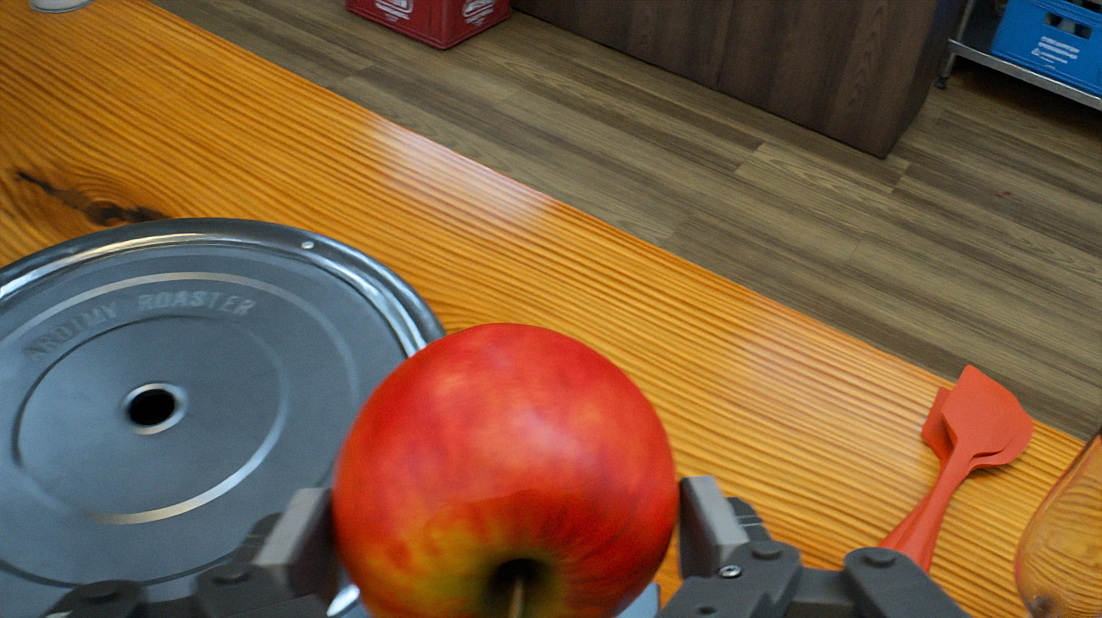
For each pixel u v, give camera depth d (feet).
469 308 2.084
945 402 2.036
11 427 1.517
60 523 1.402
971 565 1.799
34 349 1.670
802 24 7.409
